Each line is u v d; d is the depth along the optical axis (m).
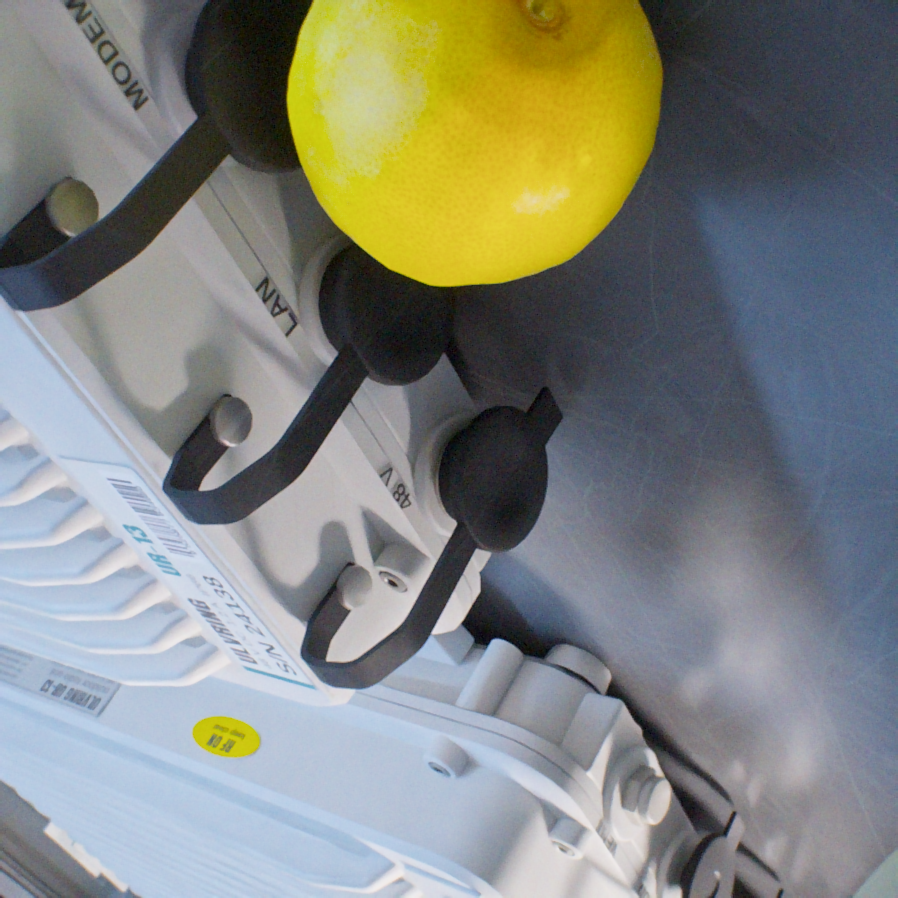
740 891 0.498
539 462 0.302
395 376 0.260
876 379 0.251
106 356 0.237
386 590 0.302
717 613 0.349
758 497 0.300
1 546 0.294
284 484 0.237
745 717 0.386
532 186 0.182
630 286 0.267
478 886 0.366
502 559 0.389
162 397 0.247
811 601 0.321
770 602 0.331
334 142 0.189
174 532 0.266
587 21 0.179
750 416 0.279
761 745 0.395
